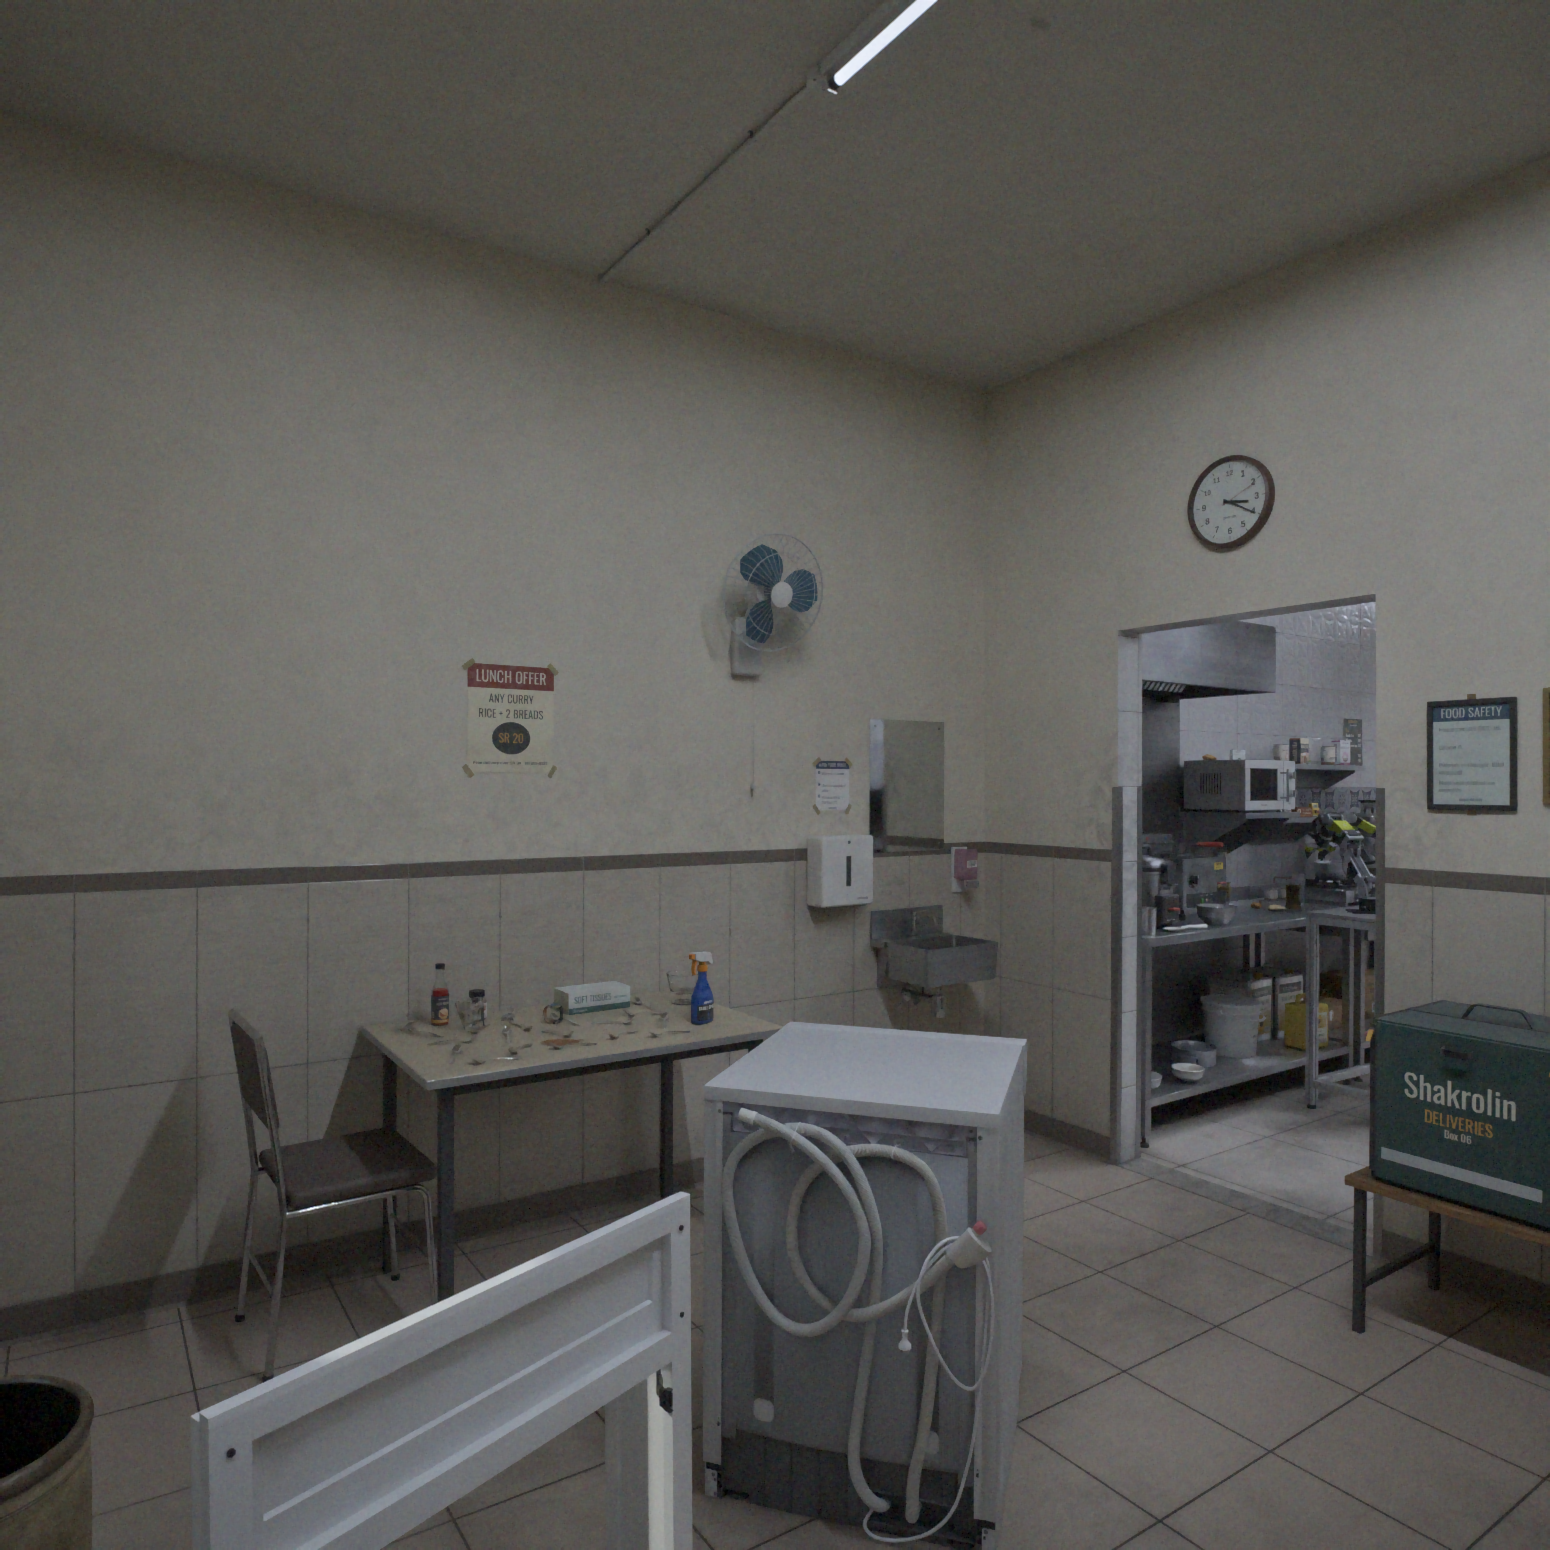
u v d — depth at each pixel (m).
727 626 4.006
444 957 3.404
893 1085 2.193
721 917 3.986
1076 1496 2.193
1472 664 3.092
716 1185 2.179
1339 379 3.425
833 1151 2.090
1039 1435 2.404
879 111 2.778
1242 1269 3.238
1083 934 4.291
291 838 3.149
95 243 2.868
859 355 4.368
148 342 2.941
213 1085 3.028
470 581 3.455
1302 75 2.611
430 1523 2.102
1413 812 3.229
